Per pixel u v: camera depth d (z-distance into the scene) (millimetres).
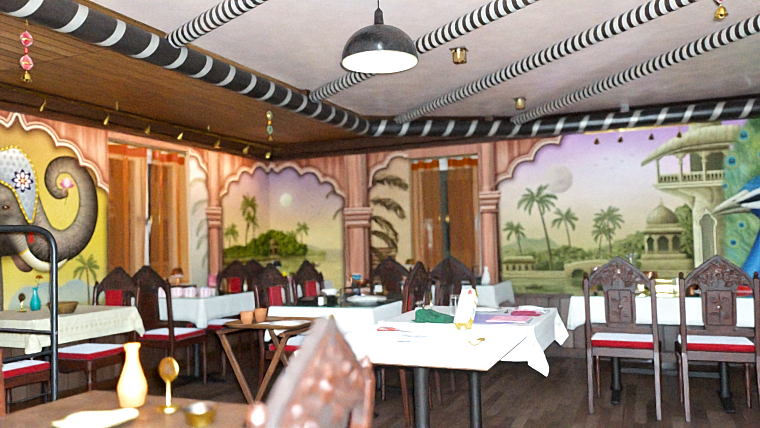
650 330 3900
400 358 2181
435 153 6528
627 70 4195
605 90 4480
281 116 5544
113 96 4663
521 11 3141
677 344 4124
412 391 4676
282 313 4073
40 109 4247
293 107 4398
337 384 1115
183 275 5450
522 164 6159
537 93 4928
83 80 4202
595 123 5551
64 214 4744
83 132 4935
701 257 5502
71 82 4244
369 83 4482
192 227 6071
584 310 4238
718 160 5470
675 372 4337
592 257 5870
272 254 7306
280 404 935
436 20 3238
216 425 1400
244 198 6877
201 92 4610
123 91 4523
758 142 5352
